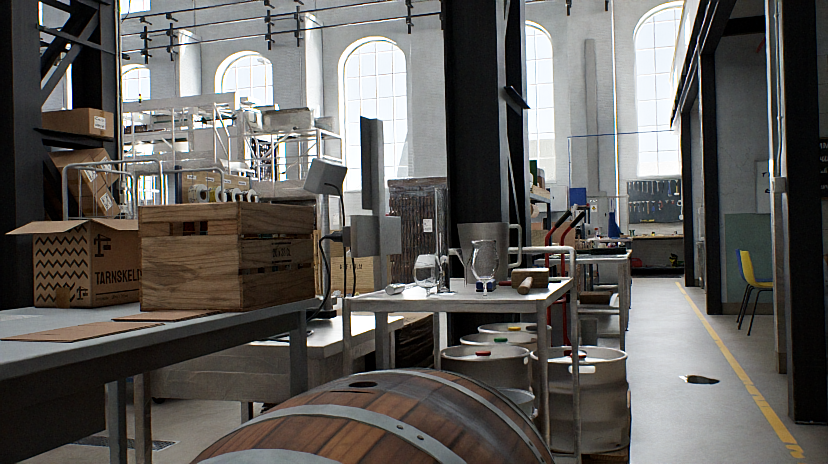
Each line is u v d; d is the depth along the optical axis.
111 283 1.996
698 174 12.623
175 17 20.569
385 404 1.142
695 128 12.638
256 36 18.352
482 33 4.532
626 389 2.902
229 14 20.104
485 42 4.526
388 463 0.967
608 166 16.043
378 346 2.467
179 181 5.478
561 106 17.341
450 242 4.461
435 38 17.255
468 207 4.559
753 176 8.339
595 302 8.045
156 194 19.651
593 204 15.928
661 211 16.635
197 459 1.044
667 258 16.612
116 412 2.263
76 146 6.534
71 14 6.520
